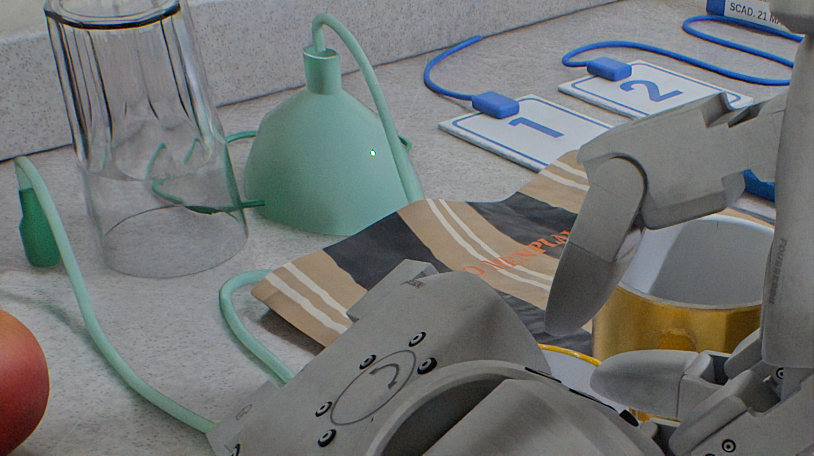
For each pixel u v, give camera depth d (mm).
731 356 371
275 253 680
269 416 322
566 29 1008
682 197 322
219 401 561
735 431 312
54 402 557
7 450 504
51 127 777
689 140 316
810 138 286
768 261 298
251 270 663
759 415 309
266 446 309
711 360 392
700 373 381
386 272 641
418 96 879
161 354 592
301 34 869
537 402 226
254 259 674
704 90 888
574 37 992
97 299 634
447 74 917
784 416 305
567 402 227
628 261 348
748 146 311
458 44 952
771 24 1006
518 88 897
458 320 297
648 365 383
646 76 910
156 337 605
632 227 351
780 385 327
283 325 617
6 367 484
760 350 364
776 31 1000
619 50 968
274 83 871
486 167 782
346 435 282
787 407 304
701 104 316
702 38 992
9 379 484
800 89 289
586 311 350
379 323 323
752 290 513
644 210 331
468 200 741
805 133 287
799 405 303
